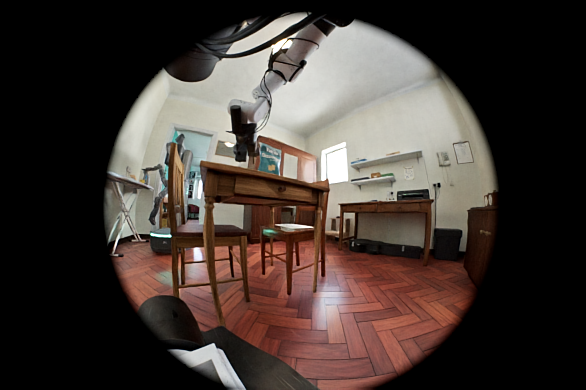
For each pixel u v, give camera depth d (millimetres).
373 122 1983
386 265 1149
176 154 451
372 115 1982
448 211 1108
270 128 2902
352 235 2322
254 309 559
